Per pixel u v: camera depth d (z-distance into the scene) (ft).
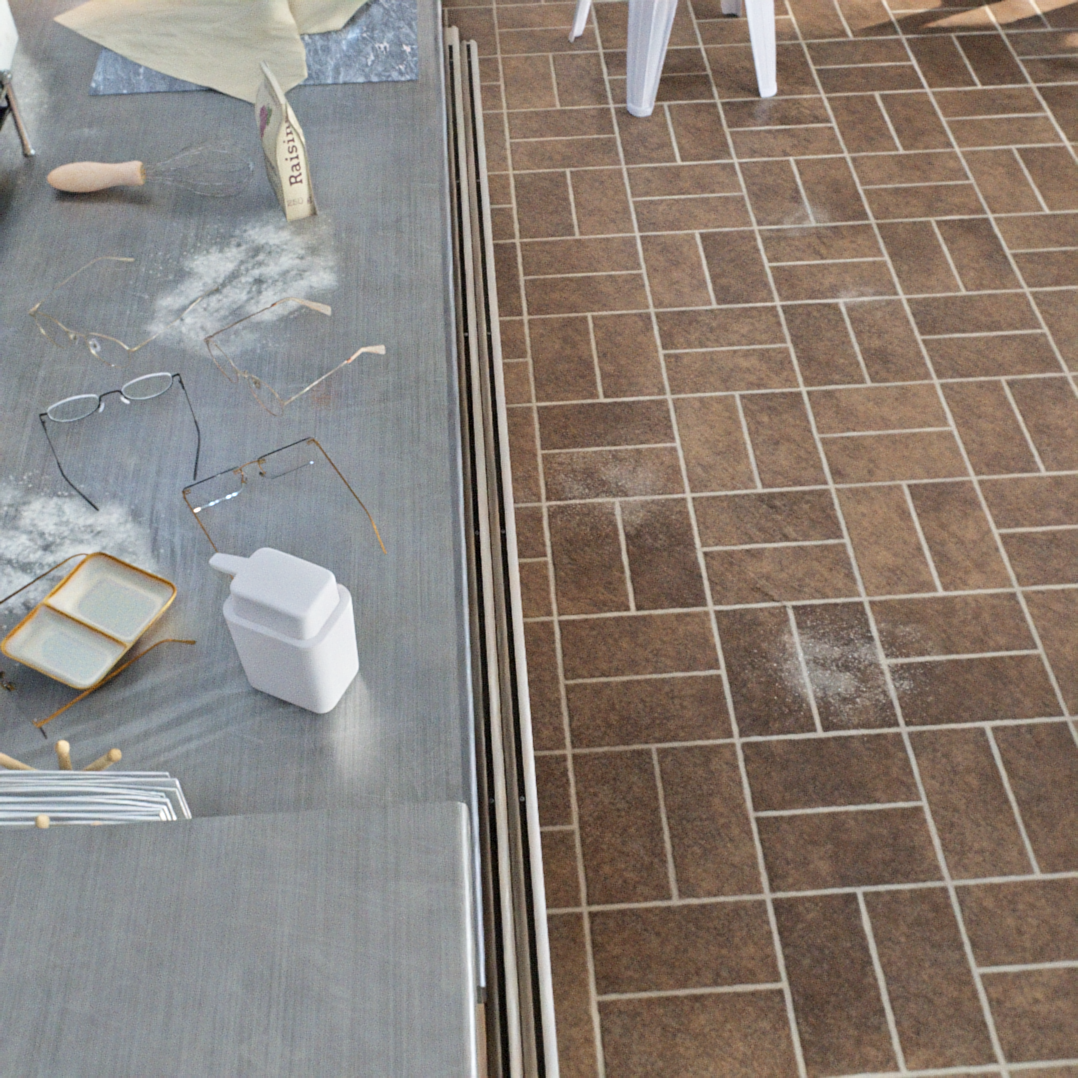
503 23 11.977
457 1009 2.189
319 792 3.397
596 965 6.228
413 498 4.060
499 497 8.168
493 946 6.264
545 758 6.965
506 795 6.824
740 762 6.934
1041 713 7.107
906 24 11.872
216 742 3.498
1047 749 6.961
